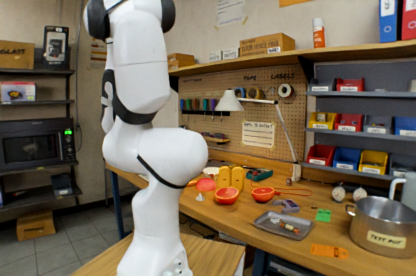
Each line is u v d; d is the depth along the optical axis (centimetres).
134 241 47.9
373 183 97.7
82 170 250.3
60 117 221.4
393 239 50.3
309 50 98.9
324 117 111.8
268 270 72.4
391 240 50.6
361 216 58.2
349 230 65.9
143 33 37.7
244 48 131.0
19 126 165.0
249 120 156.4
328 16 110.8
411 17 66.2
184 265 50.5
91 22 40.2
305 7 120.1
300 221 77.0
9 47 155.4
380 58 91.6
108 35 44.0
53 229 191.0
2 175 172.1
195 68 160.8
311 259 55.8
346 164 95.4
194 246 63.5
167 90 43.9
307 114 128.0
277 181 127.3
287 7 128.8
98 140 264.0
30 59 168.3
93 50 248.0
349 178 107.7
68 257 159.4
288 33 131.2
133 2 42.5
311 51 98.3
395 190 88.2
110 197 278.6
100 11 39.4
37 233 181.0
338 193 91.3
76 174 244.8
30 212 196.7
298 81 128.0
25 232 174.0
